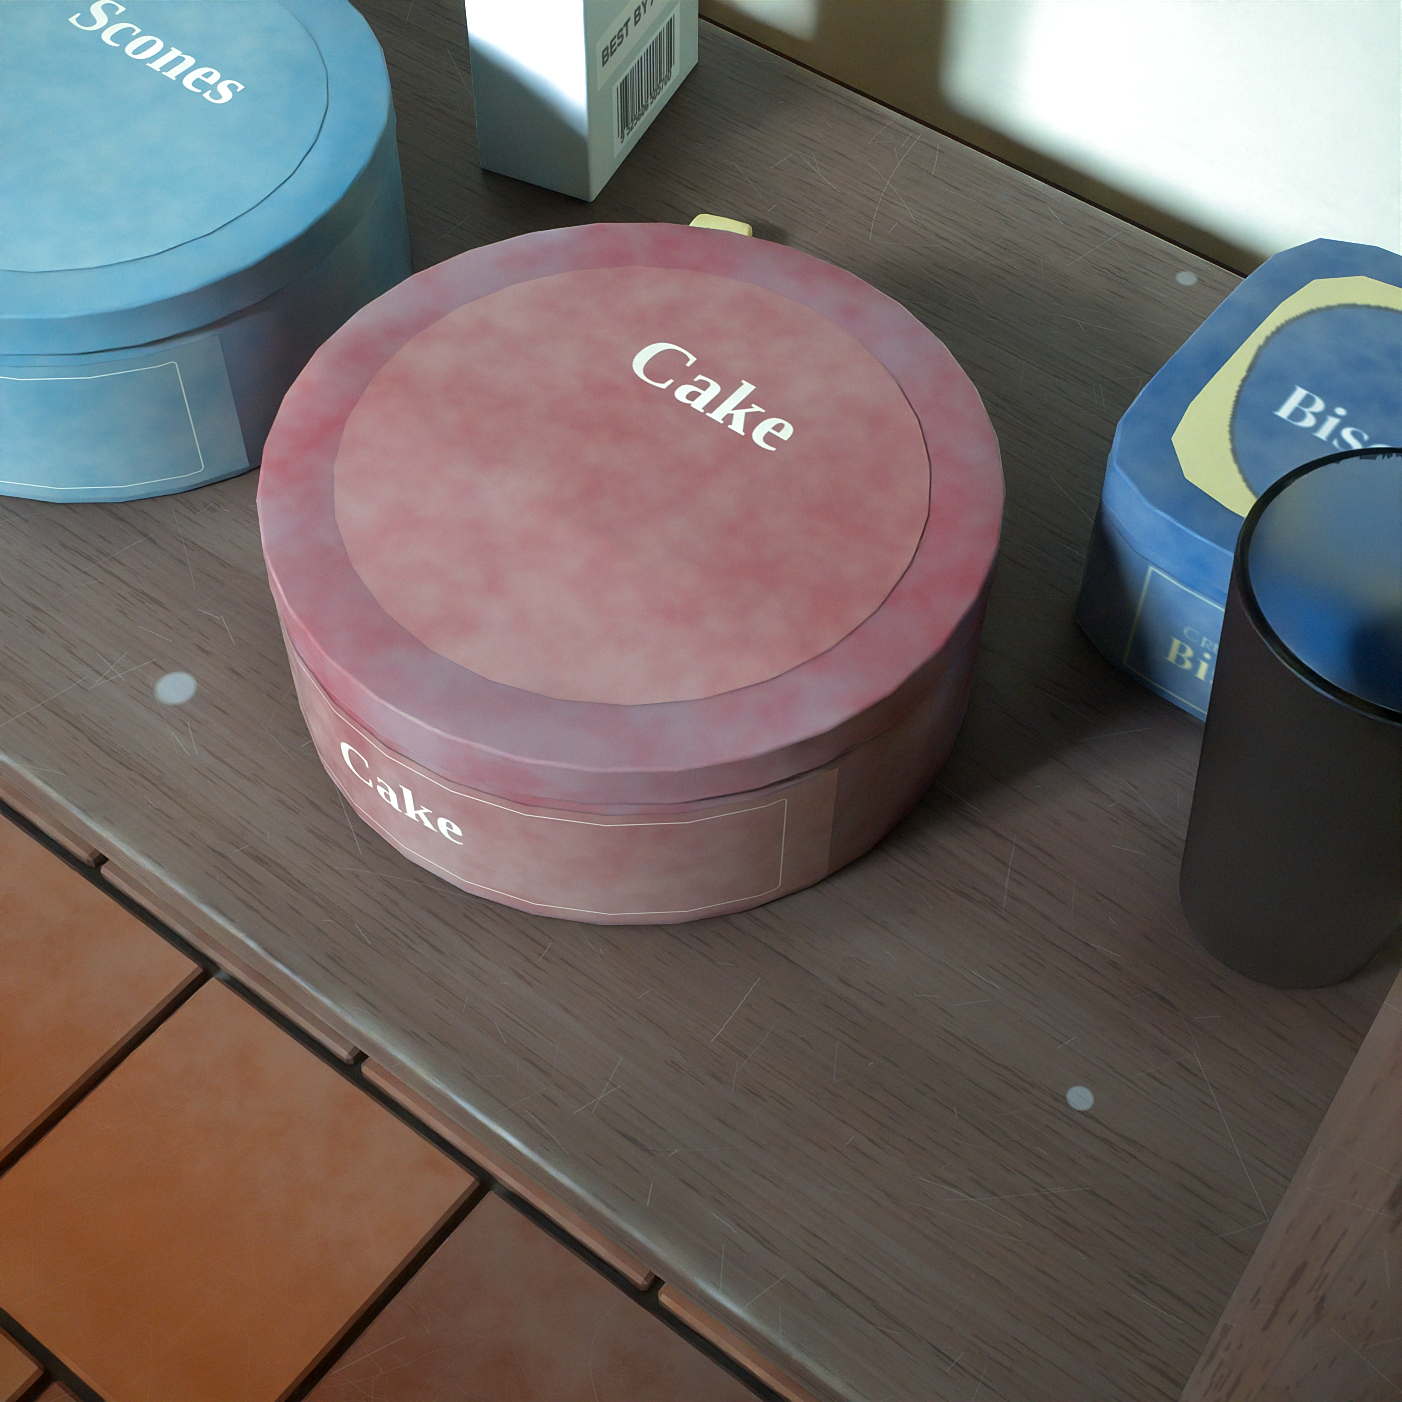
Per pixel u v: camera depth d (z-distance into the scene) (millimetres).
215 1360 760
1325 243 688
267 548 596
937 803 644
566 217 807
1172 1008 602
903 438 625
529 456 619
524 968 608
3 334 651
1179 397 644
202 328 669
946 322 774
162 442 696
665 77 836
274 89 714
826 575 593
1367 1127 281
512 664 572
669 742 557
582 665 572
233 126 702
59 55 724
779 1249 557
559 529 602
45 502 715
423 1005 600
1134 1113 582
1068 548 708
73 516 711
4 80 715
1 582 693
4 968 857
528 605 585
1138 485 622
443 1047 592
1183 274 791
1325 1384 339
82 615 685
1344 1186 295
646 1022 598
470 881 614
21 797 907
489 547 598
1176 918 621
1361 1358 325
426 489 611
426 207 809
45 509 713
